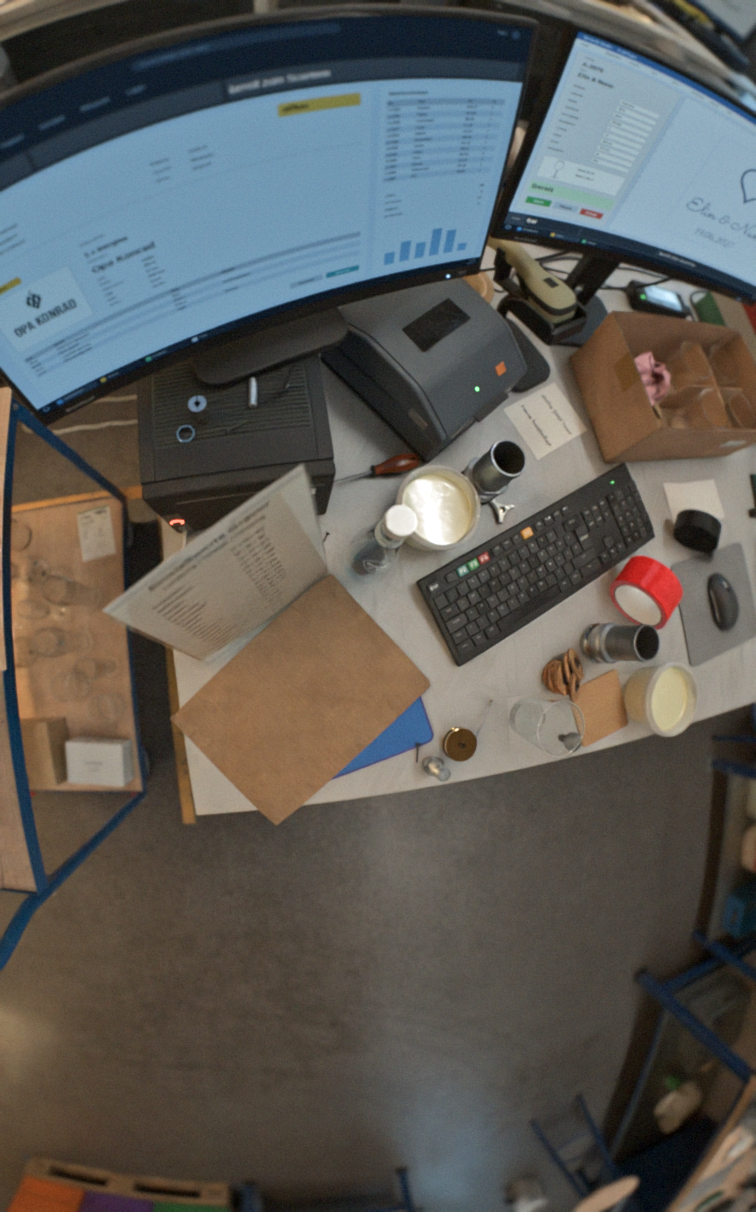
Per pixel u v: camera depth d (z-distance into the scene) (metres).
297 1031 1.475
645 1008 1.473
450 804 1.511
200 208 0.298
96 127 0.199
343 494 0.691
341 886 1.500
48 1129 1.432
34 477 1.544
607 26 0.341
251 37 0.165
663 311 0.686
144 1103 1.451
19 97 0.153
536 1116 1.448
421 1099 1.459
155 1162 1.431
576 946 1.489
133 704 1.295
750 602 0.686
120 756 1.206
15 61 0.401
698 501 0.694
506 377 0.591
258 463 0.510
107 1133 1.438
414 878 1.501
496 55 0.193
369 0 0.480
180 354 0.450
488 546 0.658
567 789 1.513
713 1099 1.187
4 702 0.683
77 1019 1.469
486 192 0.347
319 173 0.297
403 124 0.261
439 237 0.399
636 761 1.517
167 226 0.303
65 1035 1.464
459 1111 1.454
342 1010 1.480
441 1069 1.466
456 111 0.251
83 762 1.205
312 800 0.676
